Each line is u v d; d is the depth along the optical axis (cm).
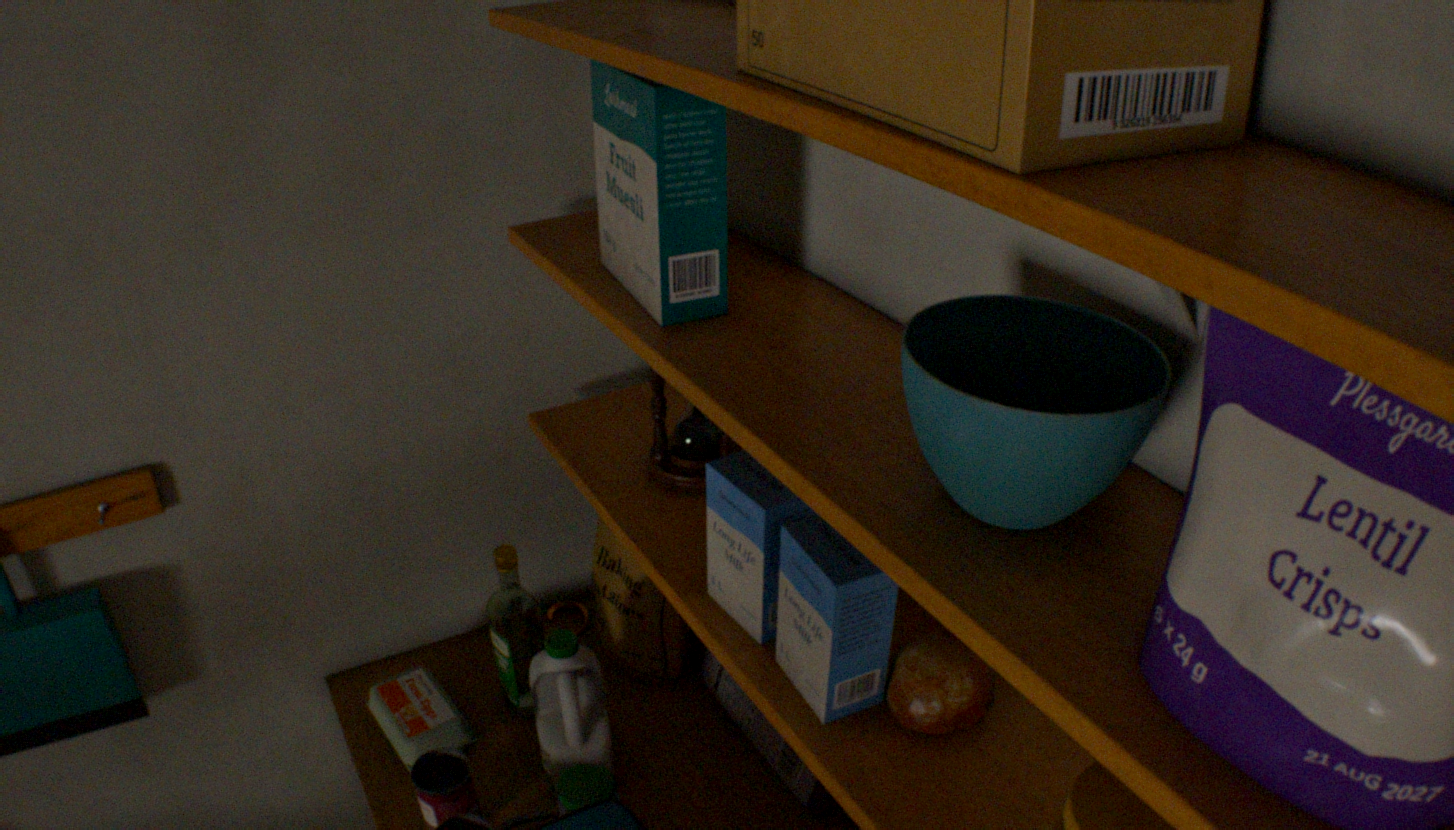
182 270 112.8
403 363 132.7
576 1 113.8
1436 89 45.9
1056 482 60.7
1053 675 55.2
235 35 104.3
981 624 59.4
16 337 105.4
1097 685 54.2
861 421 81.1
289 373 125.2
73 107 98.5
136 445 118.6
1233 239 40.4
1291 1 52.5
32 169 98.9
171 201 108.7
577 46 90.9
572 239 119.8
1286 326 35.8
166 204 108.6
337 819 161.4
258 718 144.9
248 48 105.7
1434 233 42.1
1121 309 72.1
